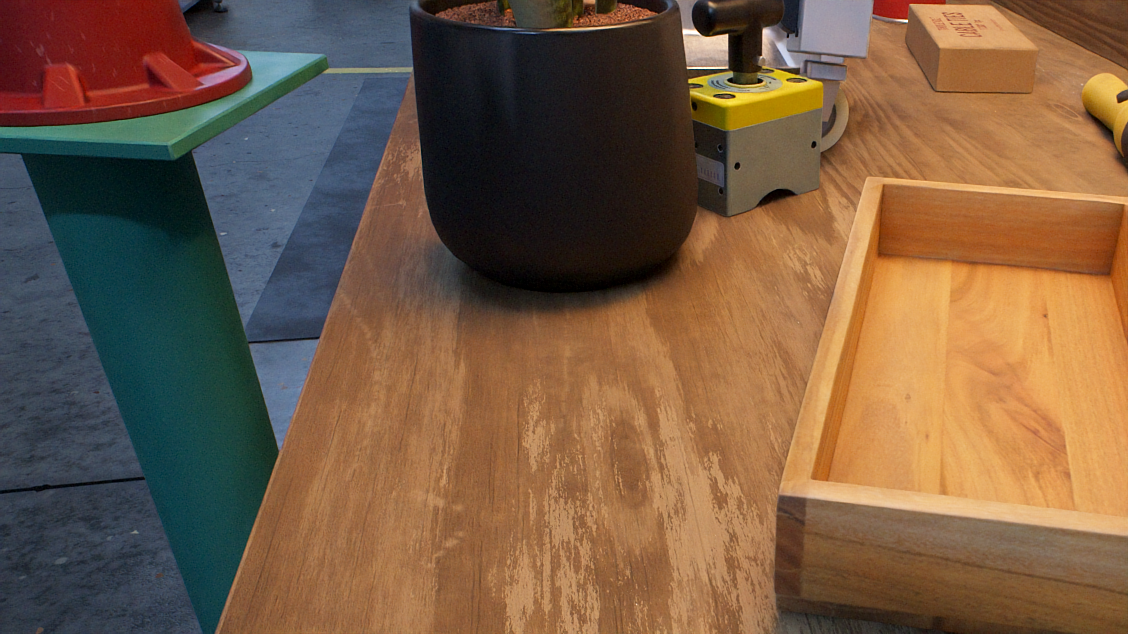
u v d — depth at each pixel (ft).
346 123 12.294
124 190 2.443
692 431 1.460
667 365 1.620
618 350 1.657
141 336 2.616
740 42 2.111
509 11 1.767
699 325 1.741
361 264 1.905
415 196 2.209
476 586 1.172
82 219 2.449
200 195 2.626
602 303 1.800
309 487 1.321
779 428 1.474
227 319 2.759
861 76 3.221
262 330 7.838
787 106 2.162
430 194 1.775
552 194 1.670
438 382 1.553
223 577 3.031
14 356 7.415
